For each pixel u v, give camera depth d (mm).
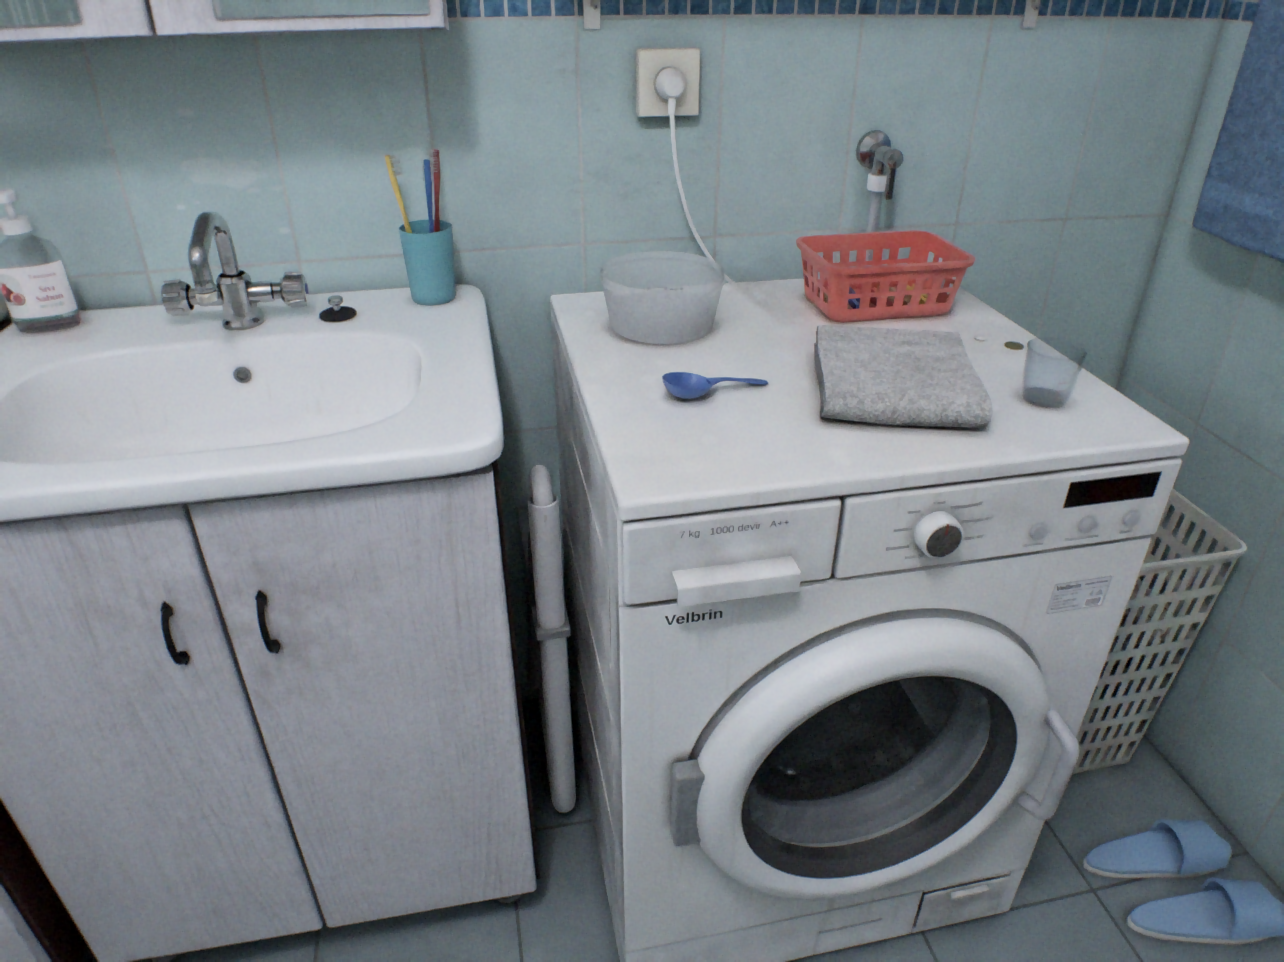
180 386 1090
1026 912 1334
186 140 1098
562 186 1228
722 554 830
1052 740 1108
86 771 976
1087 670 1049
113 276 1162
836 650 903
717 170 1262
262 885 1132
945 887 1242
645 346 1079
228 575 885
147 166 1103
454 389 961
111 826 1026
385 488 872
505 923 1319
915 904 1248
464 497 897
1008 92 1291
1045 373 1018
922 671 913
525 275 1282
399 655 984
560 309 1187
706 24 1158
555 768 1371
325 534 885
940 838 1101
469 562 939
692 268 1331
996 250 1424
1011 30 1245
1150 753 1602
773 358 1048
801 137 1262
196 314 1156
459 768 1095
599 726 1157
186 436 1109
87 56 1029
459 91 1137
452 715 1047
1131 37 1286
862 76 1236
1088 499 894
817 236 1213
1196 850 1361
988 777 1071
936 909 1261
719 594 820
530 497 1135
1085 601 982
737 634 893
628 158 1227
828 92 1237
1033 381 999
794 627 905
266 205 1158
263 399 1119
